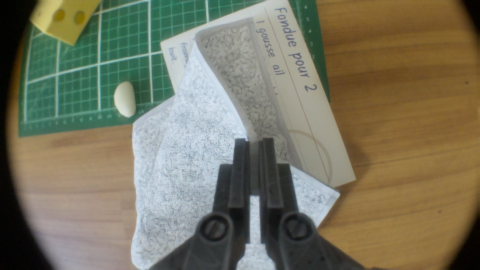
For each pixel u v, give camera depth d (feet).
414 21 0.494
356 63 0.505
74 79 0.568
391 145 0.488
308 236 0.214
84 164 0.563
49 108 0.574
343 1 0.514
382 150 0.490
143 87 0.544
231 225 0.220
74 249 0.556
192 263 0.187
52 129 0.569
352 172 0.482
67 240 0.560
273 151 0.303
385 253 0.476
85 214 0.556
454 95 0.476
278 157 0.459
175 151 0.399
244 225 0.257
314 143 0.493
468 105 0.471
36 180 0.580
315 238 0.206
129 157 0.549
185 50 0.534
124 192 0.546
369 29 0.505
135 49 0.552
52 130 0.569
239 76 0.491
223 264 0.187
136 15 0.557
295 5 0.516
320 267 0.182
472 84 0.471
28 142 0.590
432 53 0.486
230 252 0.205
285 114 0.502
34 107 0.582
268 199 0.237
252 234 0.477
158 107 0.511
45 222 0.571
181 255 0.209
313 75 0.500
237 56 0.496
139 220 0.413
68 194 0.565
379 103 0.495
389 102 0.493
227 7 0.533
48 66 0.582
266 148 0.309
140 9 0.557
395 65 0.495
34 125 0.578
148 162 0.485
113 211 0.547
